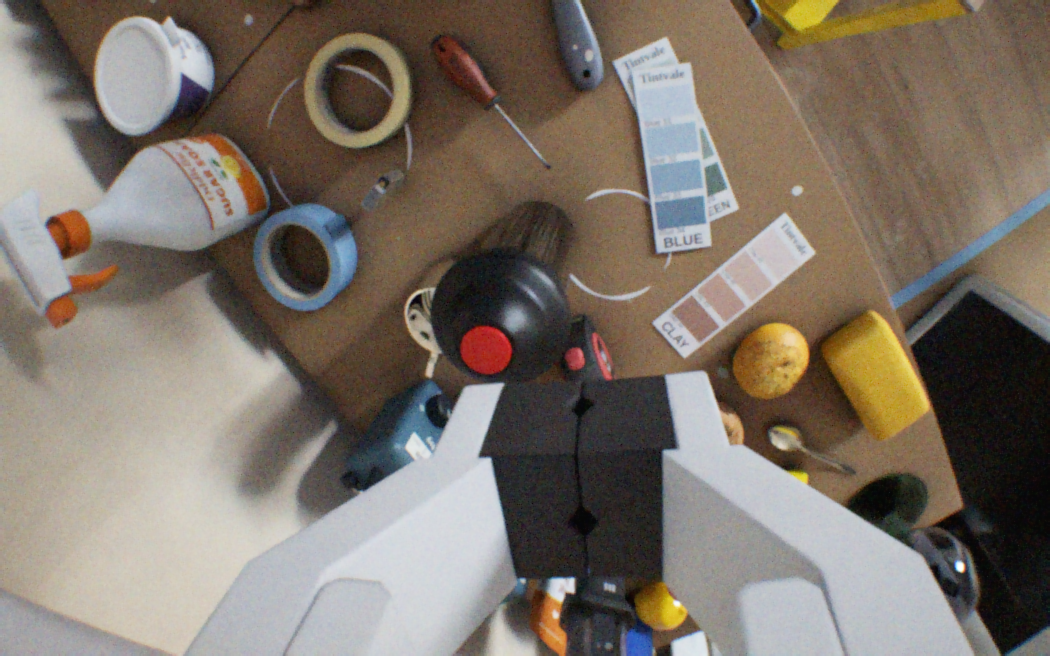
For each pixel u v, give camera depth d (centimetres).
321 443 57.8
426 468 5.0
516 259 29.8
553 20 41.6
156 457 39.9
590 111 44.2
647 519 5.2
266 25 44.3
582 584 44.9
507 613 67.2
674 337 50.9
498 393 6.3
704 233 46.6
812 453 52.4
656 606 58.5
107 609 29.6
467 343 28.1
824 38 79.0
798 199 44.4
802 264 46.5
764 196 44.7
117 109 42.0
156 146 39.9
